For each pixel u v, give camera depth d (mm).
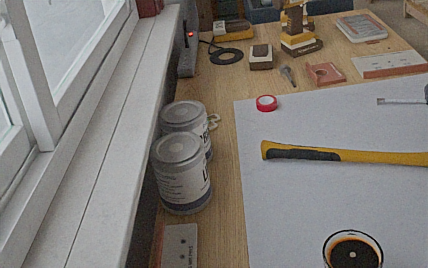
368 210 668
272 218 696
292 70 1213
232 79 1227
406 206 657
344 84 1083
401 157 734
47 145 598
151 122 705
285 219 688
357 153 772
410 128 850
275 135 925
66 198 547
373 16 1490
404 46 1221
